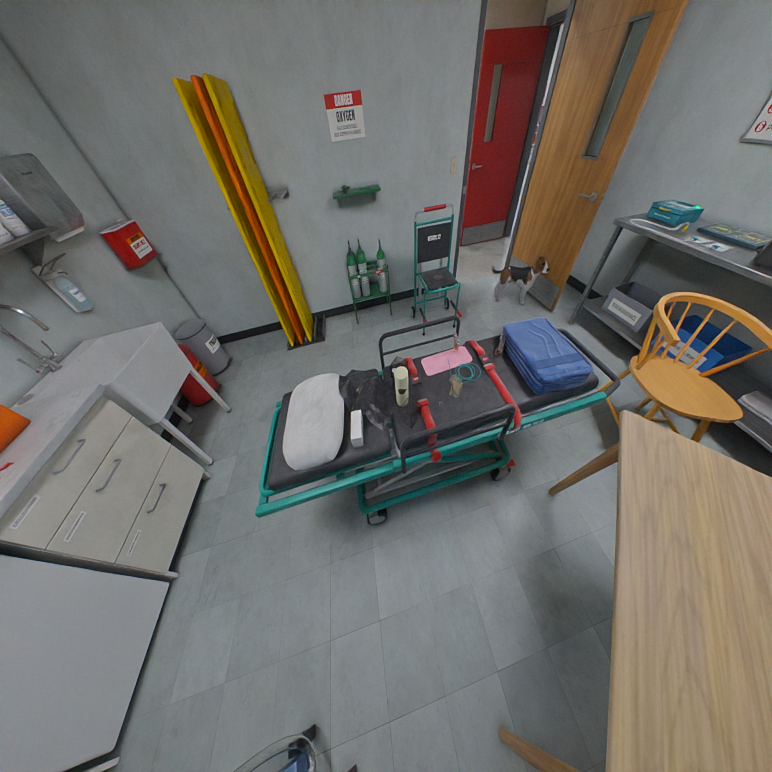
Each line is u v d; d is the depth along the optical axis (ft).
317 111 6.091
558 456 5.342
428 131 6.947
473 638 3.660
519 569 4.139
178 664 3.760
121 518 3.694
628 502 2.458
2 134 4.116
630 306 6.633
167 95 5.274
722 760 1.479
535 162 8.158
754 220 5.004
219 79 4.938
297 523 4.945
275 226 6.966
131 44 4.731
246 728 3.295
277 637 3.866
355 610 3.994
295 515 5.050
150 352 4.705
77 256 5.043
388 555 4.447
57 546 2.932
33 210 4.157
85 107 5.054
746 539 2.170
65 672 2.849
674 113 5.933
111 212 5.938
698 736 1.545
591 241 8.695
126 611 3.595
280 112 5.927
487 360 3.940
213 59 5.139
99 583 3.327
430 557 4.369
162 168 5.977
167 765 3.145
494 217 12.911
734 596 1.943
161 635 4.001
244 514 5.158
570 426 5.786
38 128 4.661
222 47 5.071
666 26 4.506
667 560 2.133
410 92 6.319
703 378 4.409
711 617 1.881
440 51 5.974
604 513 4.554
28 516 2.729
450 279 7.642
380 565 4.360
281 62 5.425
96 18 4.437
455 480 4.456
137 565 3.811
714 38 5.070
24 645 2.572
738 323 5.496
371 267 8.601
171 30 4.762
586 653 3.450
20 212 4.113
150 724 3.385
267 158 6.404
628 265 7.621
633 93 5.217
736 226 5.269
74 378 4.412
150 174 5.984
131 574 3.900
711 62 5.180
